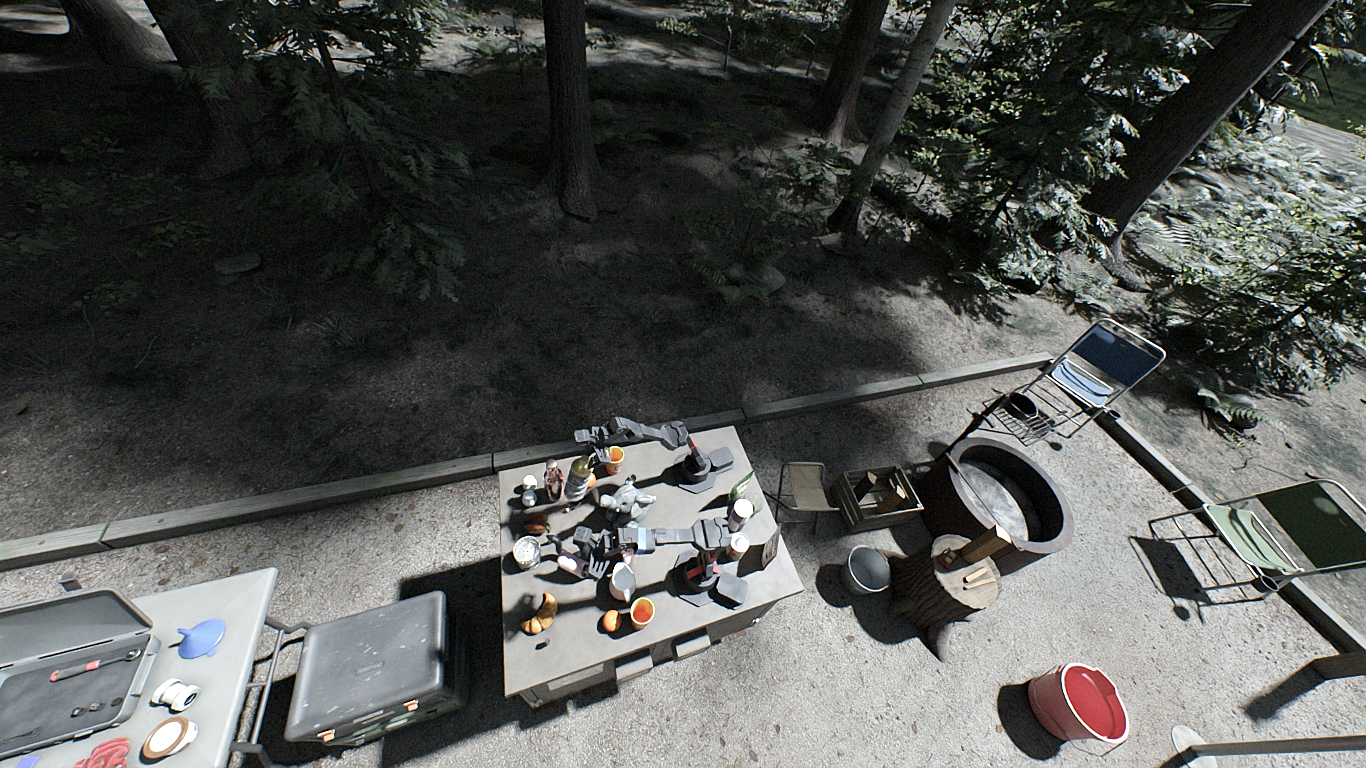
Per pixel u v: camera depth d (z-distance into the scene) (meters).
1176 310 5.294
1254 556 2.938
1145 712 2.545
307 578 2.320
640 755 2.064
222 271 3.434
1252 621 3.048
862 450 3.495
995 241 5.125
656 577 1.731
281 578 2.301
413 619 1.796
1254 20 4.532
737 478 2.090
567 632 1.559
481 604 2.369
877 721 2.305
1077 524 3.358
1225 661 2.826
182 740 1.328
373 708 1.596
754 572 1.806
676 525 1.886
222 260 3.506
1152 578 3.148
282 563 2.347
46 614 1.339
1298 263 4.686
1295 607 3.179
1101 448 3.962
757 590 1.760
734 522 1.855
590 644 1.546
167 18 2.014
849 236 5.505
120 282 3.036
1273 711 2.665
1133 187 5.558
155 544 2.308
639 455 2.087
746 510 1.818
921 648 2.581
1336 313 4.254
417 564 2.448
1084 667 2.378
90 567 2.202
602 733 2.095
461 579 2.434
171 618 1.559
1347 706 2.759
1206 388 4.454
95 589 1.347
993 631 2.714
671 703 2.215
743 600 1.676
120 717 1.345
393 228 3.261
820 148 3.710
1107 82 4.062
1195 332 5.379
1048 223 6.310
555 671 1.478
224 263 3.483
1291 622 3.089
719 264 4.427
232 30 2.101
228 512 2.371
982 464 3.302
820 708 2.303
